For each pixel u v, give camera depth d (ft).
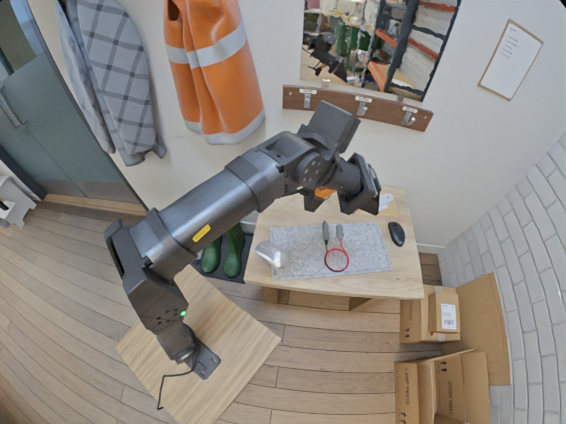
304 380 3.007
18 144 3.172
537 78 0.989
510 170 2.008
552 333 1.207
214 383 1.474
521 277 1.919
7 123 2.531
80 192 4.880
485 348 2.181
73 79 1.475
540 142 1.494
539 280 1.602
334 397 2.829
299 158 0.776
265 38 1.509
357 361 3.150
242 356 1.614
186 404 1.352
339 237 2.250
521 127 1.485
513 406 1.318
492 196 2.494
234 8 1.113
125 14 1.137
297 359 3.205
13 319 2.925
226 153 2.807
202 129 2.066
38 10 0.847
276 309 3.685
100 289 3.706
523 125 1.454
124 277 0.711
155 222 0.602
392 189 2.743
